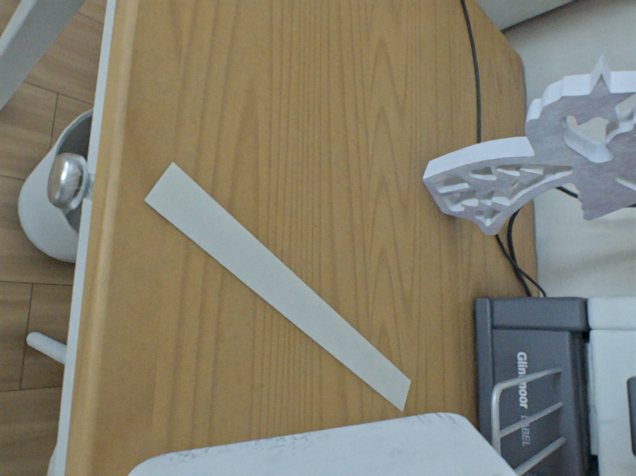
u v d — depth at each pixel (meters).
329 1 0.333
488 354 0.436
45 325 0.815
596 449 0.413
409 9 0.427
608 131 0.317
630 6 0.606
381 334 0.338
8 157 0.798
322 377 0.286
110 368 0.190
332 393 0.291
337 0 0.341
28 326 0.795
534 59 0.690
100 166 0.210
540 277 0.641
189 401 0.216
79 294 0.278
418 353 0.374
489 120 0.553
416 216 0.395
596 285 0.590
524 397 0.408
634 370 0.354
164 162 0.219
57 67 0.876
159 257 0.212
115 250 0.197
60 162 0.242
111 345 0.192
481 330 0.444
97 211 0.204
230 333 0.238
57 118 0.867
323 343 0.288
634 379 0.337
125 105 0.208
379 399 0.328
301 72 0.301
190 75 0.236
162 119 0.221
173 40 0.230
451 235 0.442
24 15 0.519
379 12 0.385
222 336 0.234
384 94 0.377
